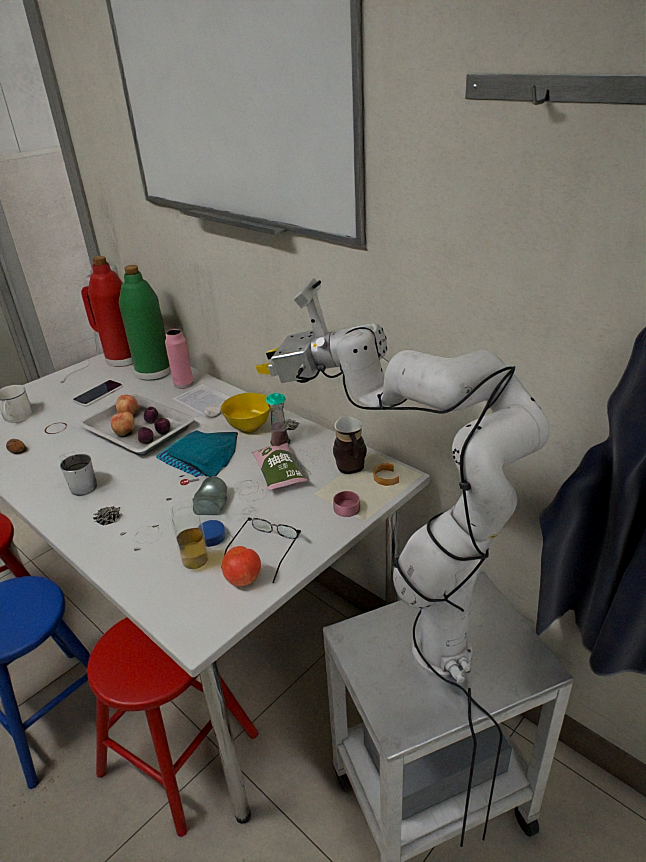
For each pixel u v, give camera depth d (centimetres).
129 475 171.1
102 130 203.3
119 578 138.7
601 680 158.1
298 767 176.1
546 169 113.0
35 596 174.9
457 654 126.9
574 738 174.0
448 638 123.5
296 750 180.3
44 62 207.0
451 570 102.6
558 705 129.4
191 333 220.0
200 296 206.2
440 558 101.7
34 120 329.0
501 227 123.7
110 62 185.2
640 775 162.7
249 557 132.0
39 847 162.0
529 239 120.9
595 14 97.7
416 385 103.4
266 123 152.3
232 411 190.0
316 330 130.0
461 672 124.8
